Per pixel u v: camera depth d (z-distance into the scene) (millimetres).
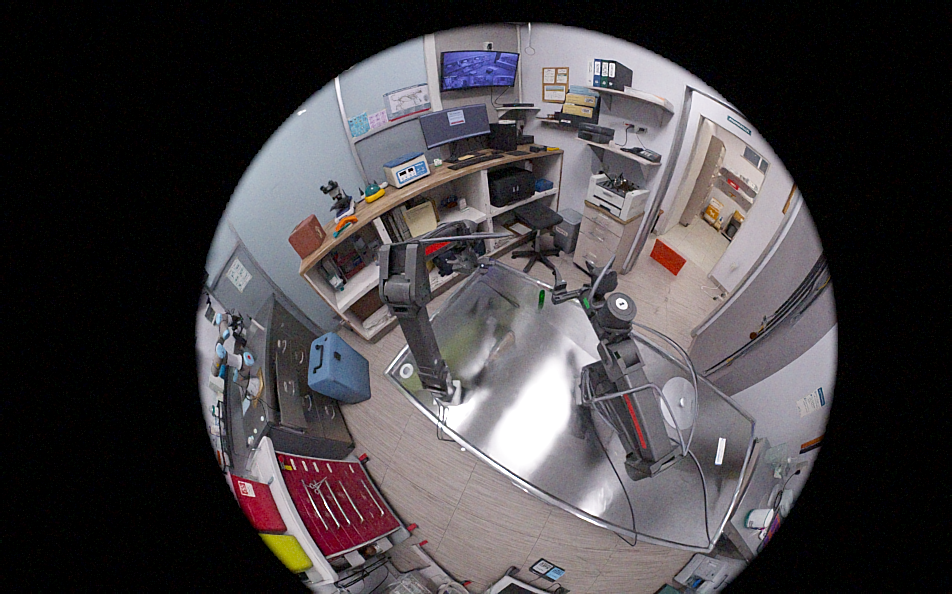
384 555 874
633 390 350
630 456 409
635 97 507
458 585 753
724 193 2261
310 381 1009
